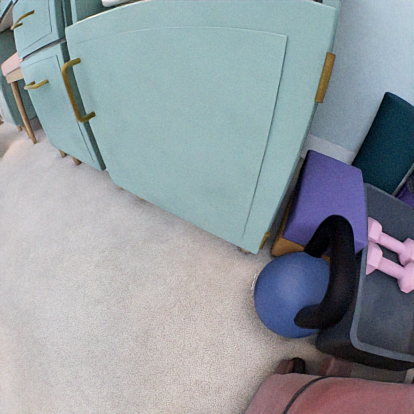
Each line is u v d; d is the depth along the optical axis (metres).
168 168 0.297
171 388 0.263
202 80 0.173
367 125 0.465
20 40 0.244
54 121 0.407
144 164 0.323
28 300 0.336
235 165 0.227
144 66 0.190
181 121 0.222
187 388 0.264
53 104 0.353
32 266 0.391
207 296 0.375
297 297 0.242
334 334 0.256
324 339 0.277
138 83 0.211
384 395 0.088
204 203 0.310
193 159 0.256
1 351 0.232
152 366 0.287
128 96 0.234
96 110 0.288
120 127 0.288
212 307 0.361
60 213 0.500
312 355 0.291
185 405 0.243
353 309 0.243
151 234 0.465
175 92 0.198
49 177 0.601
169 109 0.218
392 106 0.295
